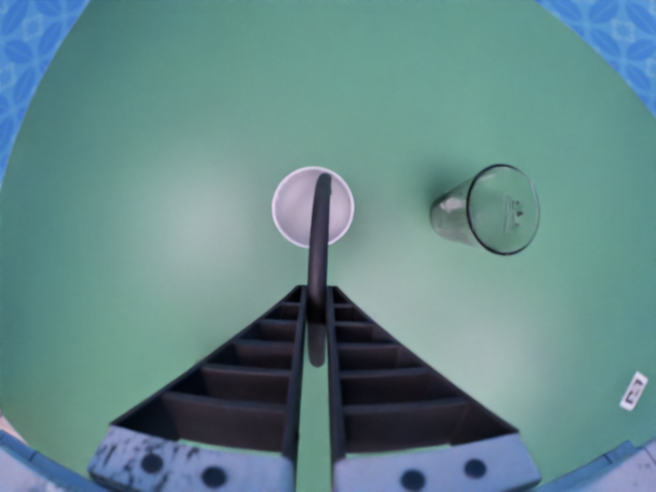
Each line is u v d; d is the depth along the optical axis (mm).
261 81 280
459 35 273
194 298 291
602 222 279
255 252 288
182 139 284
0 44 172
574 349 286
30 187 290
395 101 279
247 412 55
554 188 279
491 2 269
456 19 272
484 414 52
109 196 288
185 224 288
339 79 279
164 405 55
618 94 269
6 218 293
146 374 296
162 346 294
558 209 280
